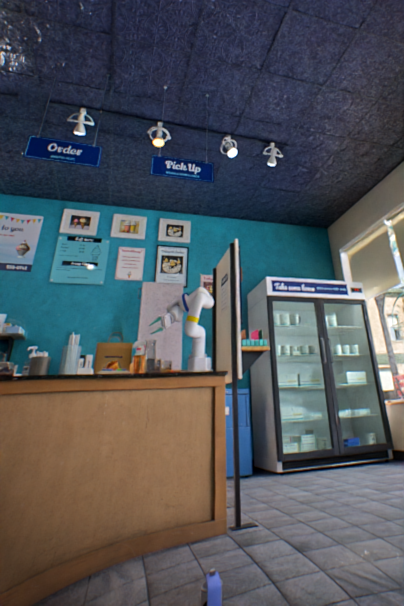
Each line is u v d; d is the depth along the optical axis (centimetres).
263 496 279.6
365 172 488.1
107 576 173.2
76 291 455.9
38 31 288.8
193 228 547.3
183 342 469.0
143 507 193.8
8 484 183.5
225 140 415.5
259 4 281.7
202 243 540.8
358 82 353.9
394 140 434.0
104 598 157.5
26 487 184.5
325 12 290.4
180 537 192.1
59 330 430.3
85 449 196.7
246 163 454.6
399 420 425.7
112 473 195.8
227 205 542.1
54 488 186.9
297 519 214.8
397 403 428.5
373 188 522.2
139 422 210.2
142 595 151.9
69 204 503.6
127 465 199.3
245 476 374.2
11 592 172.9
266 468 395.9
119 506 191.1
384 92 366.4
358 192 532.4
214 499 204.5
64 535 182.1
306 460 384.0
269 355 423.6
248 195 520.7
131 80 336.0
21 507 181.8
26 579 175.6
